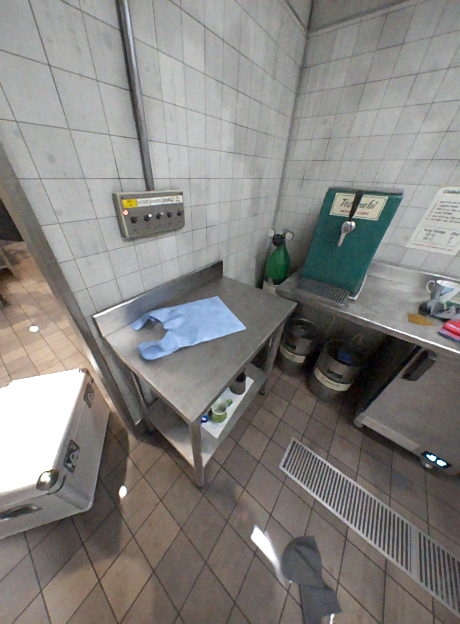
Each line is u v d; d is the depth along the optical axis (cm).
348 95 101.0
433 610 73.6
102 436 114.3
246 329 80.4
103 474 103.7
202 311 89.3
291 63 99.6
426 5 78.0
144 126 57.1
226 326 80.6
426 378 85.4
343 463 110.5
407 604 74.5
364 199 85.4
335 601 74.2
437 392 85.1
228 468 107.3
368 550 85.0
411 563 82.4
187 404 53.9
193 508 94.2
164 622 70.2
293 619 71.4
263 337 76.7
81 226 56.9
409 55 85.1
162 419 105.8
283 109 108.8
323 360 129.2
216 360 66.7
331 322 154.5
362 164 108.8
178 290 96.2
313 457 112.5
